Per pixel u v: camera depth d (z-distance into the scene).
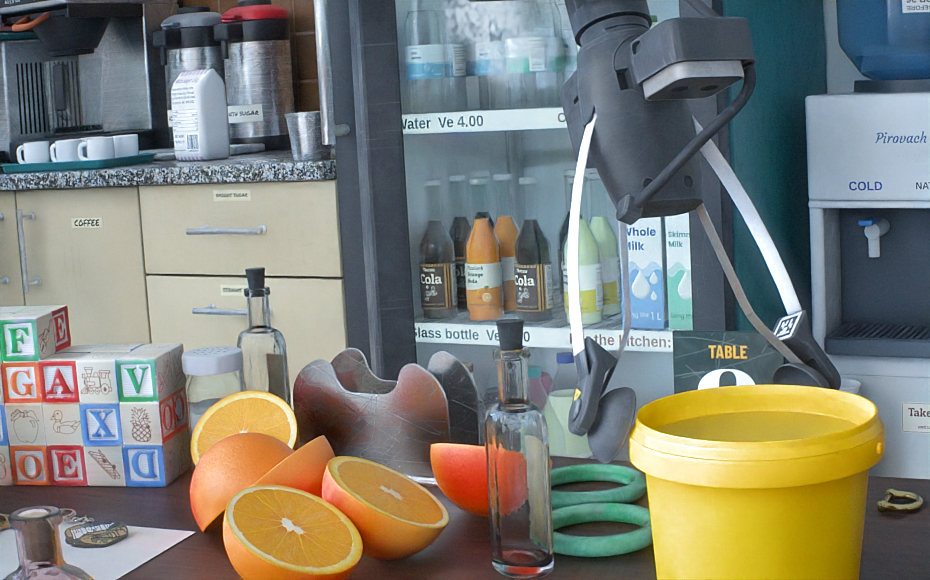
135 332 2.665
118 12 3.020
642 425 0.691
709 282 2.060
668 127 0.771
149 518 0.914
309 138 2.404
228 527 0.730
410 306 1.298
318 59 2.259
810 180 2.252
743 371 0.863
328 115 2.268
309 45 3.104
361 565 0.805
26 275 2.742
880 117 2.180
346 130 2.312
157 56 3.138
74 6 2.901
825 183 2.240
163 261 2.604
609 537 0.794
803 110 2.403
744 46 0.721
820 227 2.259
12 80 3.124
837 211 2.337
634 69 0.772
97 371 0.983
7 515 0.910
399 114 1.275
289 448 0.874
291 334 2.484
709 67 0.714
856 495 0.672
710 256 2.053
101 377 0.983
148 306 2.648
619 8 0.785
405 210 1.287
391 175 1.279
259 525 0.741
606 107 0.770
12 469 1.005
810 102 2.232
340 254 2.413
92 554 0.840
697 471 0.655
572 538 0.798
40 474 1.003
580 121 0.810
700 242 2.057
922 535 0.787
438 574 0.783
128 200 2.626
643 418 0.726
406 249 1.291
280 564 0.717
